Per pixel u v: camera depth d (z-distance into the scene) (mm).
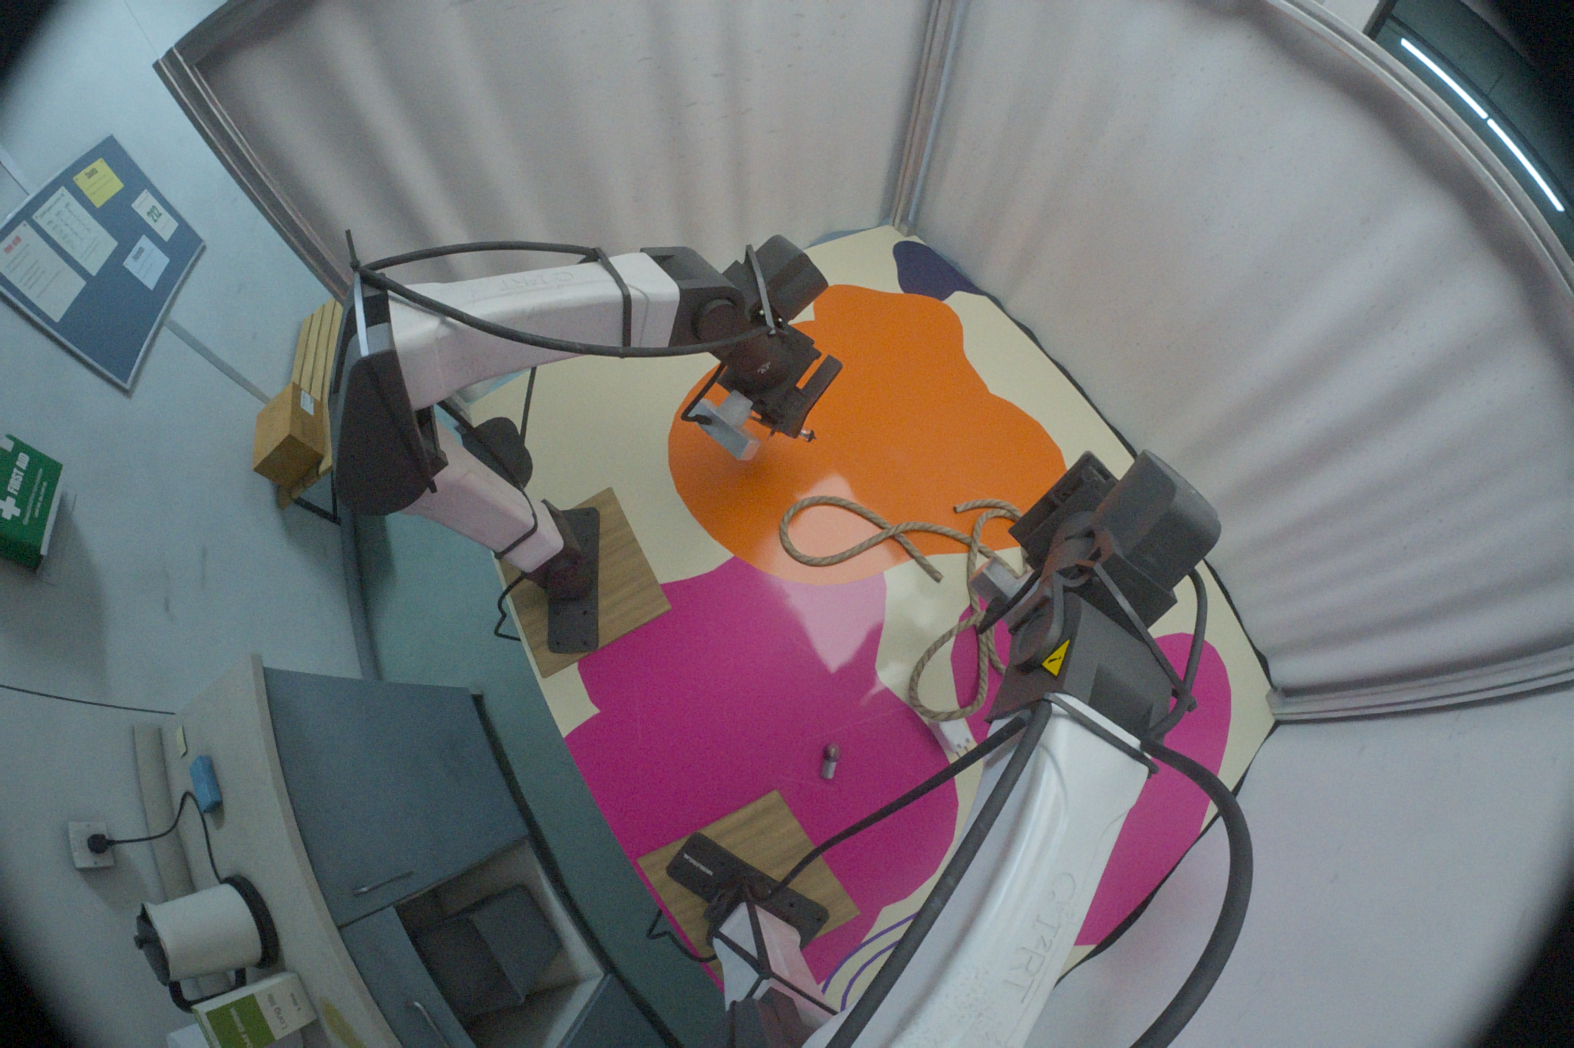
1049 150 492
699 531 612
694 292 283
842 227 846
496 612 1376
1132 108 343
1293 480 393
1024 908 105
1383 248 164
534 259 564
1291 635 446
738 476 642
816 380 473
